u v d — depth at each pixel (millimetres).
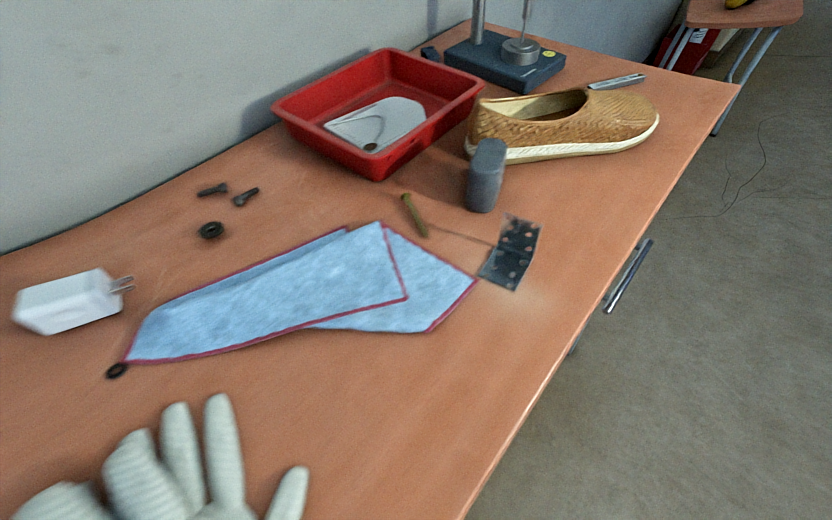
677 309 1387
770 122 2082
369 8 679
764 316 1369
